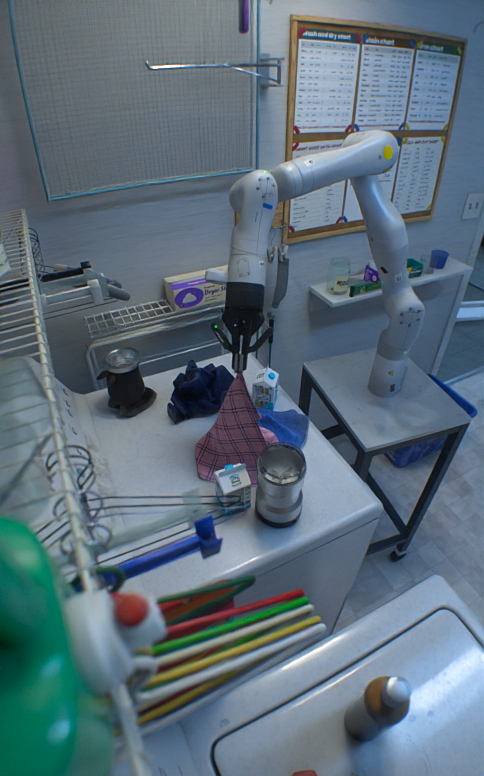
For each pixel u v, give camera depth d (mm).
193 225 1247
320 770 551
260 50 966
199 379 1093
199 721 607
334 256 1558
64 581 230
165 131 1028
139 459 1002
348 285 1566
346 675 658
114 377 1034
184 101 972
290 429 1065
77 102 926
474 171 1610
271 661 443
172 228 1224
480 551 1762
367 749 570
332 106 1195
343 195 1404
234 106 1061
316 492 924
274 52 1042
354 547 983
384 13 1083
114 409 1141
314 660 678
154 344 1435
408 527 1583
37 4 741
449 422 1179
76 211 1077
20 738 138
